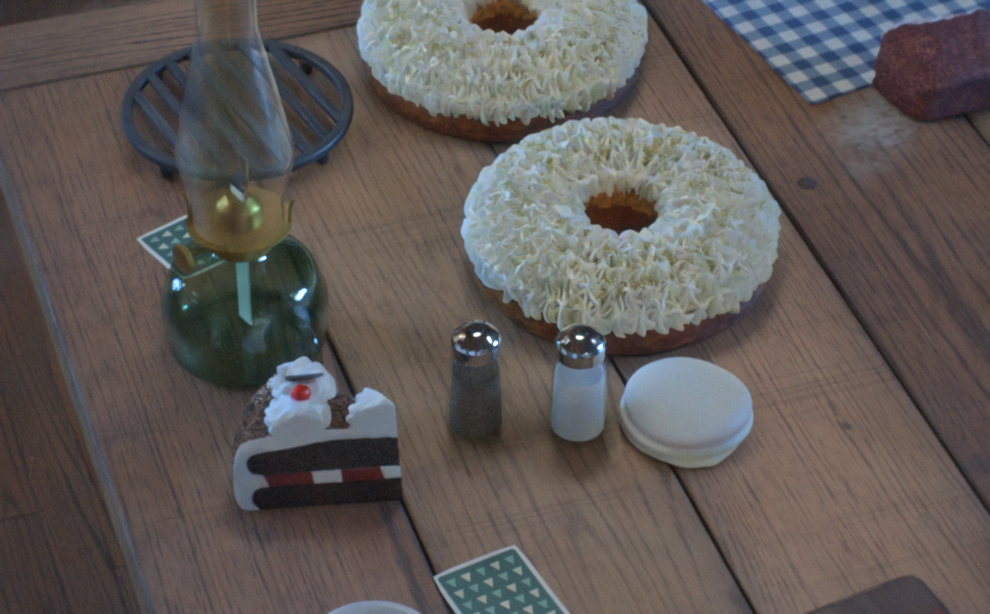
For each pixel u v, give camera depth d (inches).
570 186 78.24
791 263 78.88
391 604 62.49
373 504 71.28
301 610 68.40
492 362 71.49
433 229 80.01
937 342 76.30
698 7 88.83
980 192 81.48
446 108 82.58
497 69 82.18
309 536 70.38
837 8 88.77
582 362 71.13
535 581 69.18
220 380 74.92
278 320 76.85
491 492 71.66
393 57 83.31
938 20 84.60
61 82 85.47
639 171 78.89
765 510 71.18
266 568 69.50
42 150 82.79
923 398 74.53
